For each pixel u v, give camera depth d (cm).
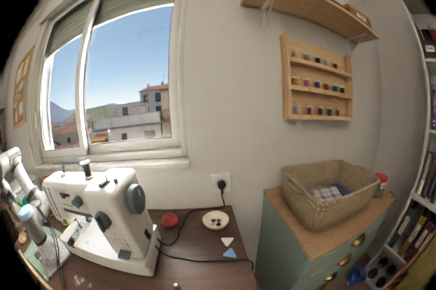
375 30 52.1
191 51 46.6
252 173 62.8
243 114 56.0
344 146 70.3
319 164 59.5
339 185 57.7
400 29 28.0
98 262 22.4
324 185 61.6
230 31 46.8
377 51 60.1
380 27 45.7
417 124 40.7
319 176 60.6
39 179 38.5
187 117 52.6
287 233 43.5
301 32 50.8
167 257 34.9
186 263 33.8
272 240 55.9
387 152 70.1
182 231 47.3
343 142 69.4
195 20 43.2
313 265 31.5
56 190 18.7
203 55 47.8
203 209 60.4
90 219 31.0
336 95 55.7
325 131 64.9
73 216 24.1
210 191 61.4
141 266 24.3
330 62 55.8
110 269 23.6
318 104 59.8
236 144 58.4
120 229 22.5
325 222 35.3
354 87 62.7
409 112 46.6
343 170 58.5
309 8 38.5
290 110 53.4
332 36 53.2
